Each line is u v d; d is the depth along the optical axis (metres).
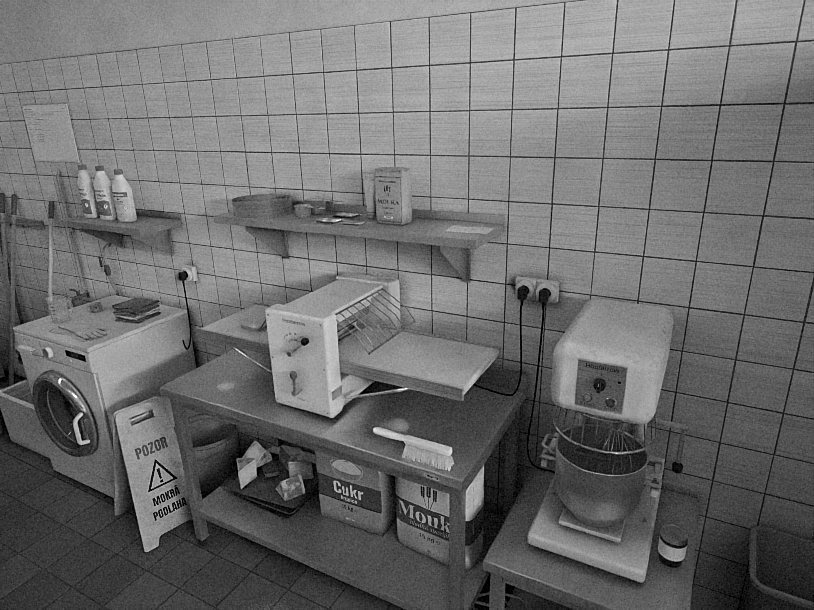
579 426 1.774
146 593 2.238
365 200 2.204
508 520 1.839
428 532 2.067
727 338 1.720
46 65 2.898
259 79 2.272
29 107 3.064
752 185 1.567
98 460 2.724
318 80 2.140
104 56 2.668
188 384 2.212
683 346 1.792
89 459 2.767
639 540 1.660
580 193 1.799
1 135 3.294
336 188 2.253
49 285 3.287
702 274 1.699
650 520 1.737
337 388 1.906
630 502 1.584
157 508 2.480
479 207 1.981
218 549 2.452
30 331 2.667
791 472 1.750
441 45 1.870
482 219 1.983
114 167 2.884
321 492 2.296
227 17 2.262
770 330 1.656
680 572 1.619
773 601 1.591
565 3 1.654
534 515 1.858
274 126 2.308
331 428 1.880
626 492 1.561
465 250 2.044
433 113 1.957
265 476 2.521
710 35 1.509
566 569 1.640
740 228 1.613
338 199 2.265
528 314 2.017
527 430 2.168
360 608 2.144
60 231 3.304
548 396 2.079
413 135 2.019
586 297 1.894
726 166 1.583
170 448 2.531
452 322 2.183
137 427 2.437
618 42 1.618
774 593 1.569
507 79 1.800
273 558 2.395
